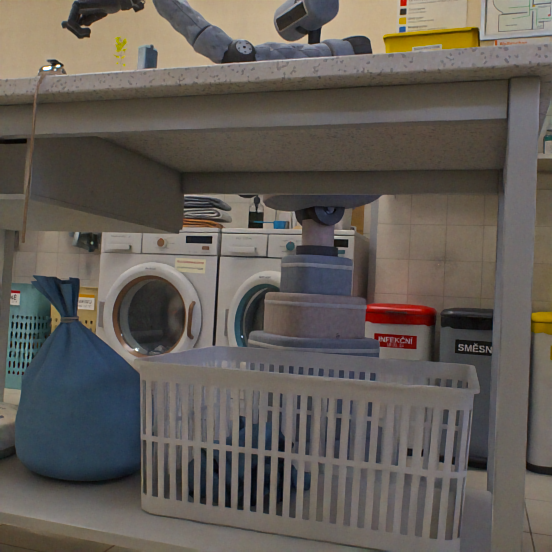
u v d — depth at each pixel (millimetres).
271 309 1856
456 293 2609
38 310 3320
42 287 1181
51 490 1075
